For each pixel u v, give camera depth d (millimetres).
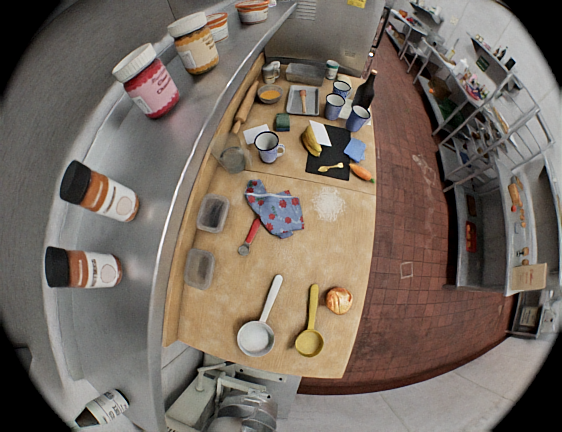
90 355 122
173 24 158
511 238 575
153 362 147
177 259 539
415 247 1458
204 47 218
